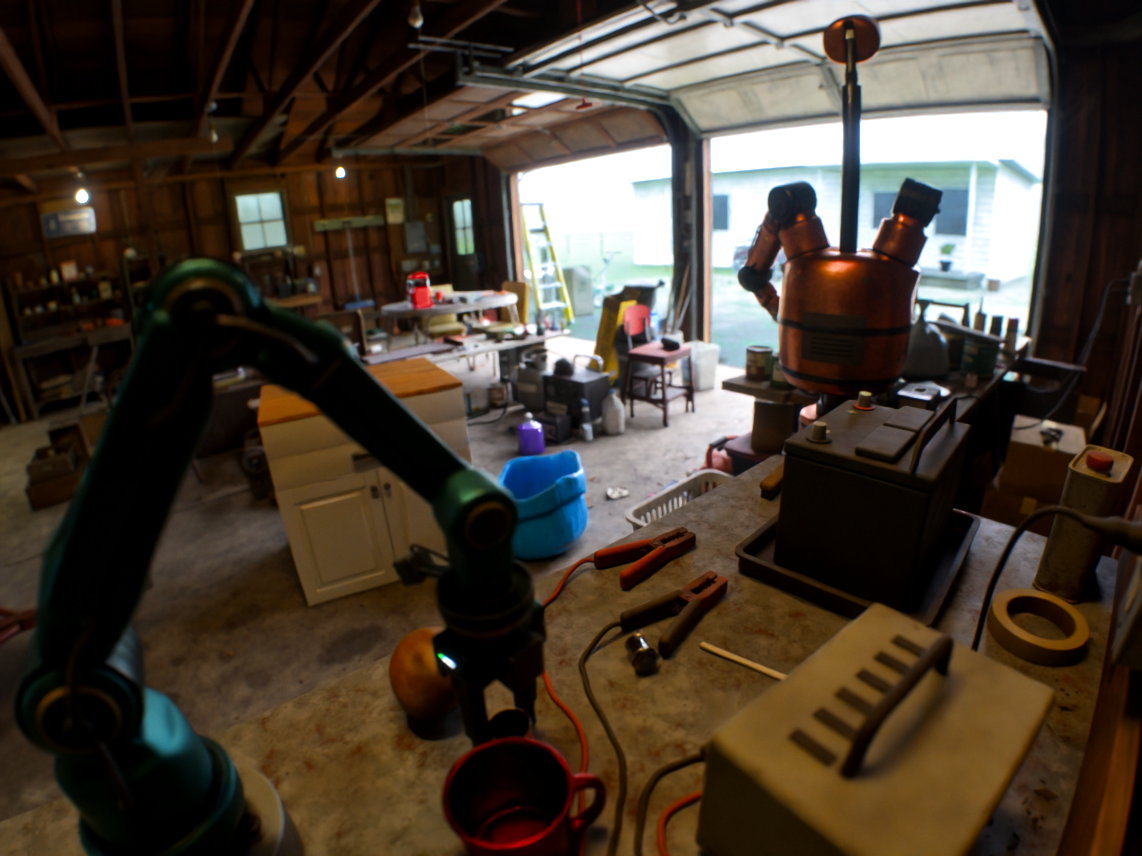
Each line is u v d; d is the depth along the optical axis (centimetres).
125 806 23.3
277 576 226.2
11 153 365.2
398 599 210.0
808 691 32.8
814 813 24.8
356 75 546.9
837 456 58.1
